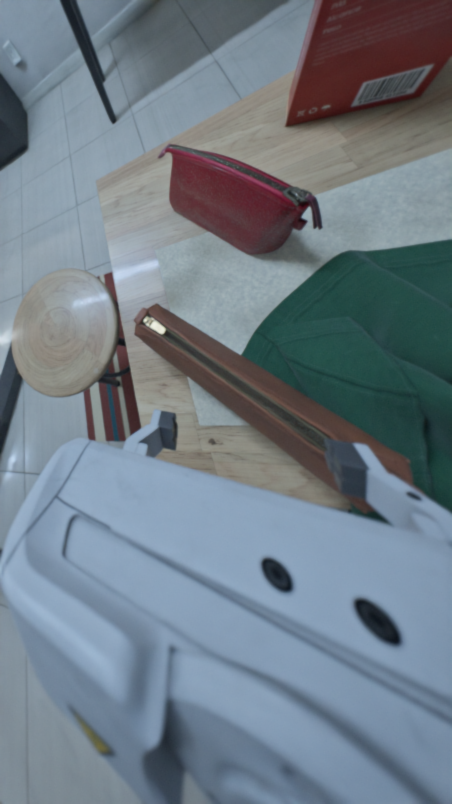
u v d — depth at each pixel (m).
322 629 0.061
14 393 1.148
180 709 0.056
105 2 1.498
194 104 1.133
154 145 1.186
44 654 0.070
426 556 0.069
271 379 0.195
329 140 0.289
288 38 0.983
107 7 1.519
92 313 0.507
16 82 1.832
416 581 0.065
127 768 0.062
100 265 1.145
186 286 0.324
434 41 0.216
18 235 1.561
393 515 0.094
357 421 0.192
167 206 0.378
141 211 0.401
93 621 0.065
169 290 0.334
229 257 0.306
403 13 0.205
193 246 0.335
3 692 0.823
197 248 0.331
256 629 0.065
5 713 0.801
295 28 0.980
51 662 0.069
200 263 0.323
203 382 0.217
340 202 0.263
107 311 0.489
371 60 0.238
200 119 1.090
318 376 0.214
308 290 0.254
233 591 0.071
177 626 0.068
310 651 0.060
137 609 0.071
